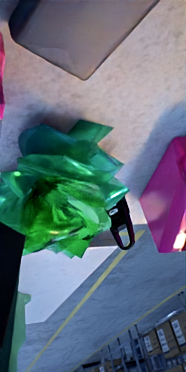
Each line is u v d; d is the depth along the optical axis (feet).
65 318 11.234
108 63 0.706
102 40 0.596
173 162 0.968
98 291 9.577
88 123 0.834
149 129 0.912
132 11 0.566
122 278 9.072
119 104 0.810
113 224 1.093
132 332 16.206
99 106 0.801
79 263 2.060
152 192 1.110
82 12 0.548
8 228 0.308
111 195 0.909
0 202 0.945
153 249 7.759
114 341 17.175
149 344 13.945
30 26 0.548
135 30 0.658
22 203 0.952
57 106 0.772
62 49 0.592
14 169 0.928
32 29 0.553
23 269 1.938
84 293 9.434
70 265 2.054
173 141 0.960
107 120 0.846
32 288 2.237
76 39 0.584
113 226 1.091
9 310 0.270
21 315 2.181
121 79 0.748
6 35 0.611
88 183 0.917
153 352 13.683
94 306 10.826
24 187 0.941
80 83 0.732
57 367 19.900
